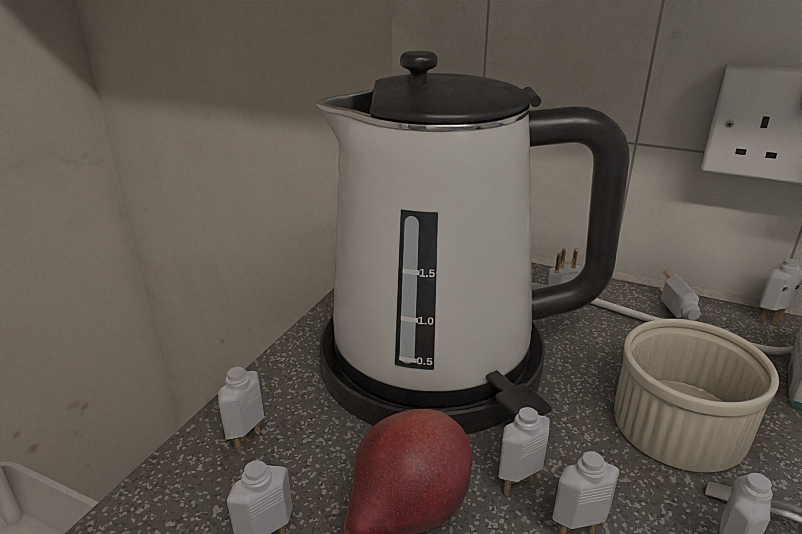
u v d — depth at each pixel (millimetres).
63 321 848
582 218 602
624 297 579
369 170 366
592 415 434
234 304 901
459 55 581
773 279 512
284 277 831
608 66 529
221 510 362
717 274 570
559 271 534
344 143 384
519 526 352
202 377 1022
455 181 352
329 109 377
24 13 712
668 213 564
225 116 748
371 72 638
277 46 672
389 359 406
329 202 739
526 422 342
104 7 751
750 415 365
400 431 326
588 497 316
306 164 728
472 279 379
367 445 331
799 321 542
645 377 379
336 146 698
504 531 349
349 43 633
